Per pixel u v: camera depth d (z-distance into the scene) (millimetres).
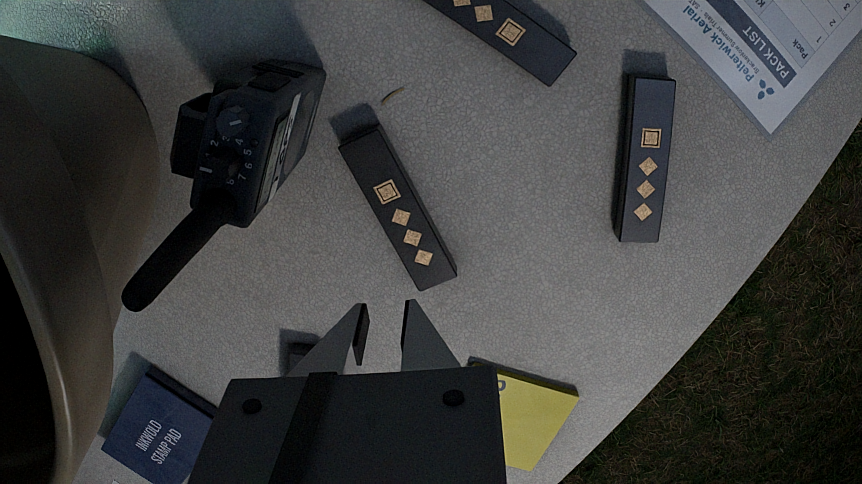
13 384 281
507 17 306
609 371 412
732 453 1412
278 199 364
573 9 316
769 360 1291
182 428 420
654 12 315
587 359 408
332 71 333
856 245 1168
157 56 327
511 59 316
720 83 330
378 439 164
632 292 387
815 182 353
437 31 323
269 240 375
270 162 248
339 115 343
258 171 236
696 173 353
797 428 1386
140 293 164
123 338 408
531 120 343
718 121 340
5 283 332
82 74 259
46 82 209
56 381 163
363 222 369
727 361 1290
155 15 316
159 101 338
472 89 336
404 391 182
